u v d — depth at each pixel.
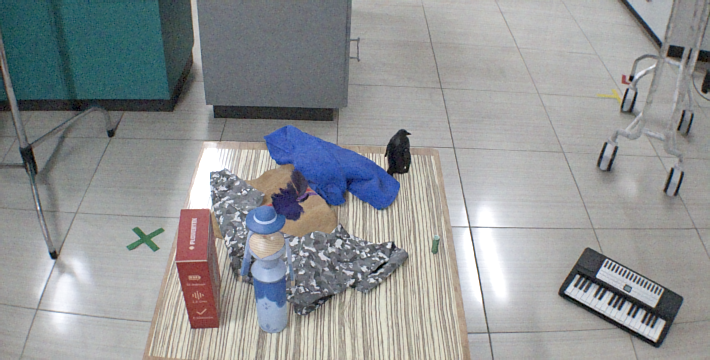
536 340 1.795
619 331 1.817
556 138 2.612
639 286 1.874
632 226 2.197
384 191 1.340
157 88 2.541
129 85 2.529
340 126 2.607
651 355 1.738
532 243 2.117
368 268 1.162
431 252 1.222
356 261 1.172
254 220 0.912
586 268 1.943
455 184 2.347
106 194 2.219
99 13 2.318
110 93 2.551
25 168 2.131
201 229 1.003
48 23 2.331
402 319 1.092
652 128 2.720
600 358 1.738
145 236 2.062
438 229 1.273
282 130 1.489
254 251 0.935
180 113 2.640
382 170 1.383
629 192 2.350
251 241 0.949
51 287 1.857
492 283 1.971
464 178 2.376
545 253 2.081
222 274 1.155
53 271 1.911
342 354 1.029
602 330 1.822
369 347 1.043
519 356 1.750
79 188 2.237
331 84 2.510
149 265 1.966
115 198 2.205
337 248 1.183
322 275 1.148
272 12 2.314
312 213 1.228
